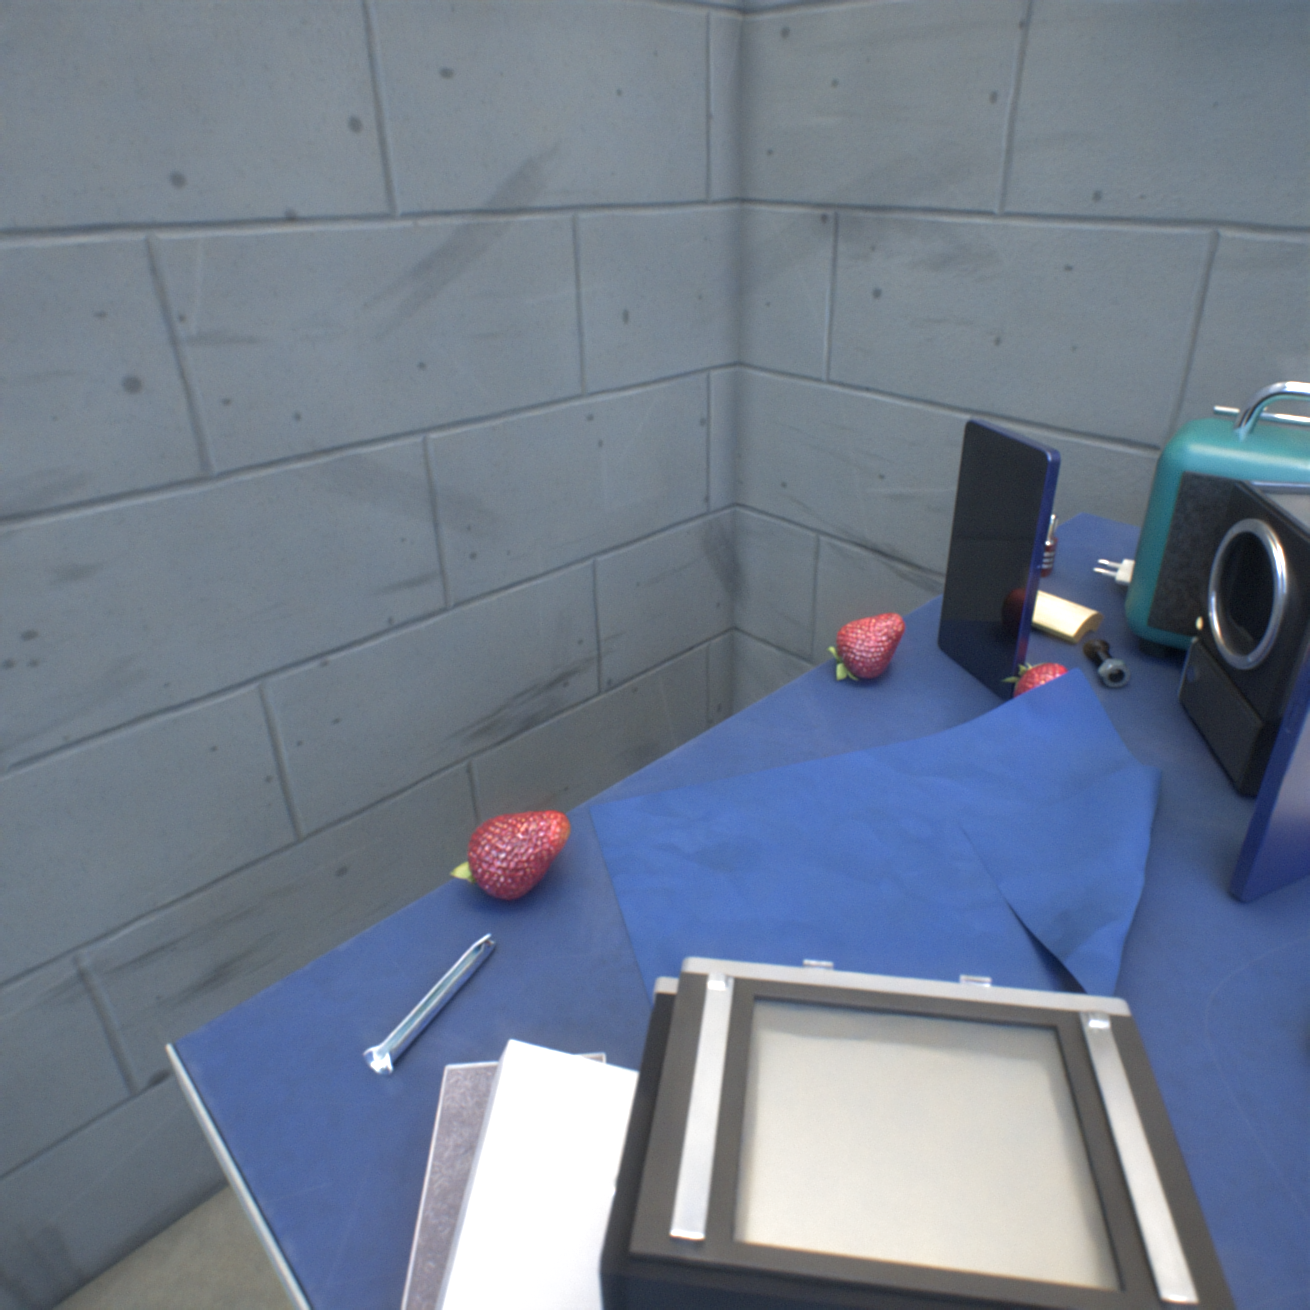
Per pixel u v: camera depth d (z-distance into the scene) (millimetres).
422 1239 258
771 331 1129
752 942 387
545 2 846
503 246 892
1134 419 850
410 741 993
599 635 1154
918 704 557
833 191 1005
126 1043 862
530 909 404
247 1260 931
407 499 900
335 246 778
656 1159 159
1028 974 372
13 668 701
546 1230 251
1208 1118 318
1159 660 606
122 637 751
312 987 366
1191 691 538
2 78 595
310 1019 352
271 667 852
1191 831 453
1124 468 871
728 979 191
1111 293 830
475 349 904
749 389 1185
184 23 655
